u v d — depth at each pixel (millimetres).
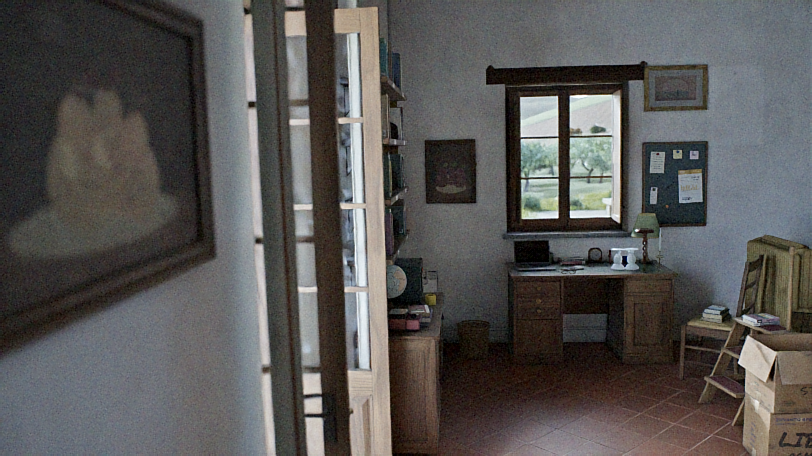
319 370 2052
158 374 1304
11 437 859
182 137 1427
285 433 1826
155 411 1286
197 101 1483
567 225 6209
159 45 1317
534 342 5539
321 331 2037
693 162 5904
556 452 3942
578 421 4381
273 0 1724
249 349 1882
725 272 6005
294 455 1837
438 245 6185
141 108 1238
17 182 875
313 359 3403
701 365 5390
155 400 1288
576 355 5777
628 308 5444
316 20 1930
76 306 983
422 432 3765
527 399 4802
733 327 4572
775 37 5733
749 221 5936
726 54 5784
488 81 5971
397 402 3756
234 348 1756
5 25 851
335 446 2078
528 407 4653
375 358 3274
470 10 5917
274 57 1715
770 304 4999
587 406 4629
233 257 1765
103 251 1095
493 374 5361
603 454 3891
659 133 5910
